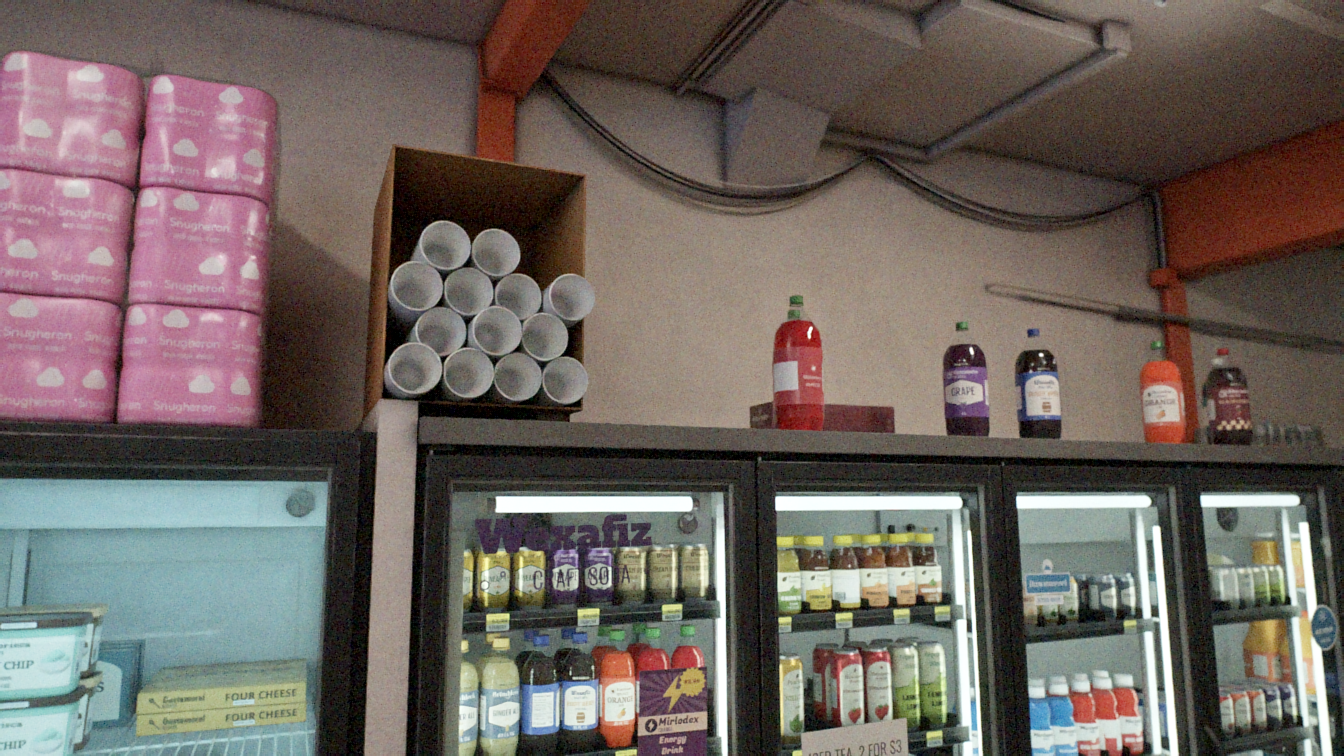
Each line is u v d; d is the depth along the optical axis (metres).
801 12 2.162
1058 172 3.311
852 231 2.871
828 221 2.837
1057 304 3.191
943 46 2.331
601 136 2.547
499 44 2.233
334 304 2.180
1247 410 2.567
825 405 2.392
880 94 2.604
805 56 2.353
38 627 1.343
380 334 1.582
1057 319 3.198
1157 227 3.482
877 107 2.689
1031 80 2.519
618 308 2.492
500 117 2.386
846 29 2.215
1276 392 3.669
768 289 2.706
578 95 2.535
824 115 2.649
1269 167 3.102
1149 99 2.754
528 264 2.071
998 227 3.142
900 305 2.909
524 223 2.025
